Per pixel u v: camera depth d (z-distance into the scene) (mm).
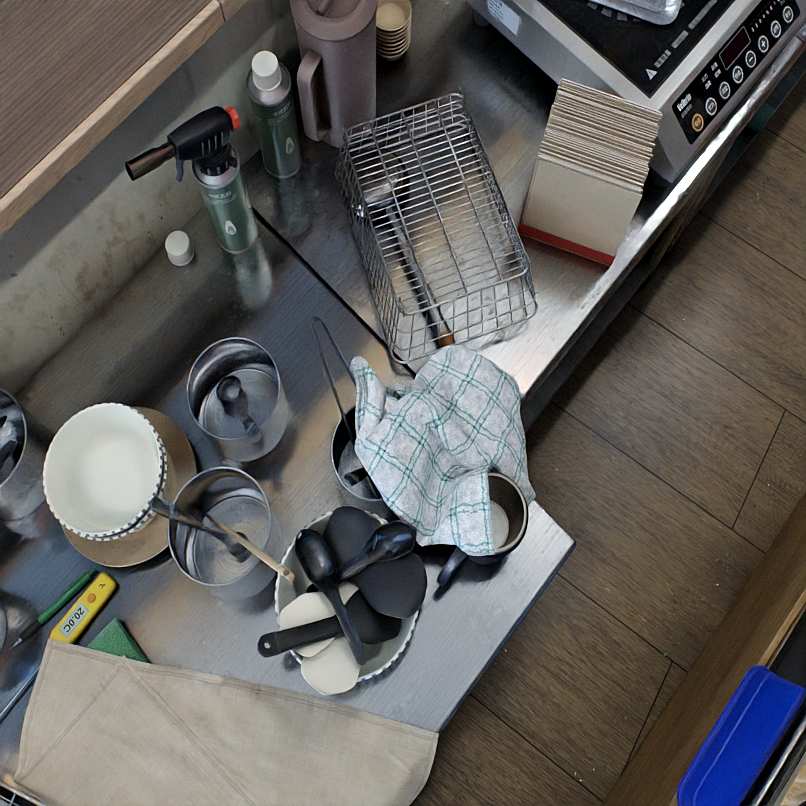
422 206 1313
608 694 1854
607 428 2039
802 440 2035
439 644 1104
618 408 2055
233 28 1125
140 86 989
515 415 1180
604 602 1914
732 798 1206
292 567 1070
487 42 1408
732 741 1285
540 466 2008
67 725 1046
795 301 2146
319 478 1170
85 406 1198
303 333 1236
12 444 1161
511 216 1186
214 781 1048
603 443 2027
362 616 1041
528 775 1803
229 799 1042
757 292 2153
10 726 1068
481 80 1385
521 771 1805
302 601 1044
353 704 1081
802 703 1114
